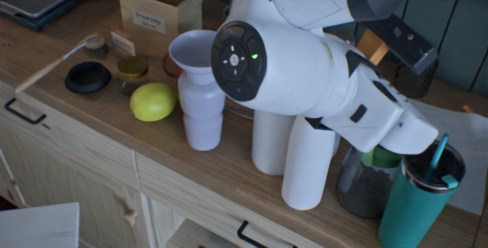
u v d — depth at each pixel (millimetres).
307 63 449
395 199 717
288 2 455
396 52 523
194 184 997
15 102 1213
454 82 1099
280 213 849
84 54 1128
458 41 1034
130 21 1132
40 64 1097
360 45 557
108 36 1181
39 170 1435
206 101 832
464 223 845
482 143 983
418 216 700
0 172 1634
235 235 1039
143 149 956
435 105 1059
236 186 881
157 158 949
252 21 430
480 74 1053
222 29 447
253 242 945
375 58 553
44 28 1196
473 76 1065
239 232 959
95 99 1023
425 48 507
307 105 478
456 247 810
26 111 1210
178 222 1397
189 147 941
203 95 825
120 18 1237
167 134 962
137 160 1060
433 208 683
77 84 1008
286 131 819
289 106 466
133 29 1144
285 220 854
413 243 760
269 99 443
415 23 1062
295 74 441
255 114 839
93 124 1001
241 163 919
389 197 746
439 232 830
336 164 928
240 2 456
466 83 1085
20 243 746
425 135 562
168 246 1365
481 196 887
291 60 435
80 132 1121
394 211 729
